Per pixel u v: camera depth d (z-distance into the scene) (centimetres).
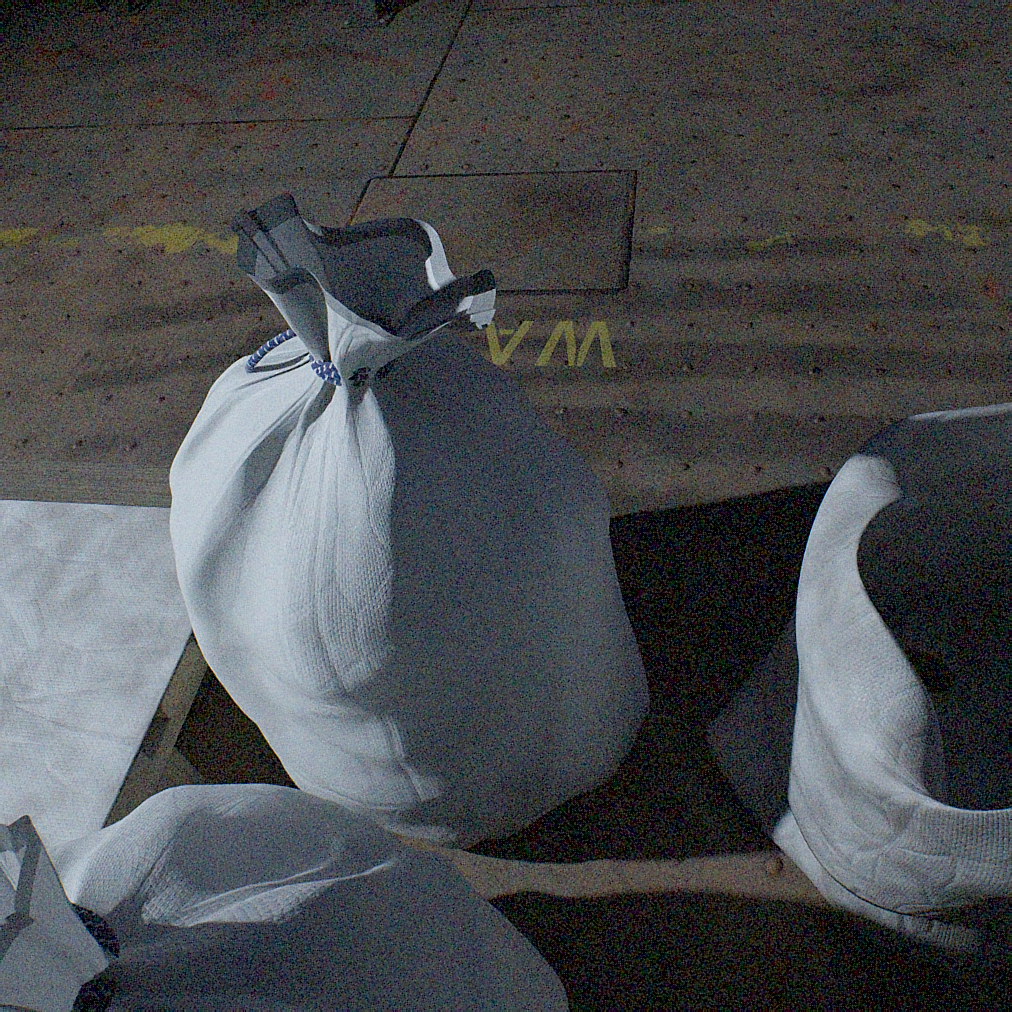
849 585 51.1
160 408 116.4
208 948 33.6
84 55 206.1
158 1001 32.1
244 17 213.1
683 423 105.2
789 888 69.4
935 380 106.1
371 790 62.5
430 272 53.0
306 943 35.3
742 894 69.4
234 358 122.0
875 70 162.6
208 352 123.6
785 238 129.0
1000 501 69.0
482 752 60.5
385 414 54.0
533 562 56.9
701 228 132.8
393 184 149.9
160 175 161.5
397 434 53.8
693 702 80.8
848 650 50.5
